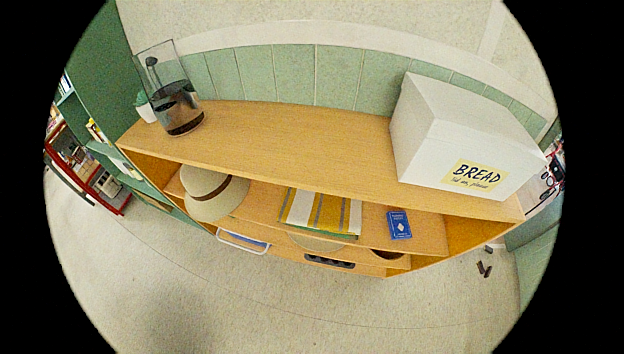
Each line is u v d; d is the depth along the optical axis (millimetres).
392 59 282
